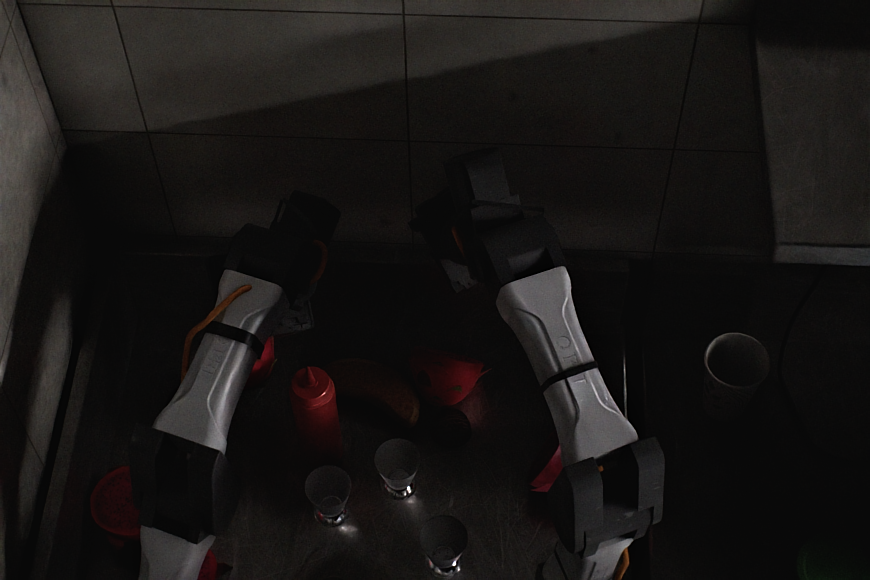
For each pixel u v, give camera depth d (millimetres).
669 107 1547
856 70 1375
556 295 1307
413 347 1873
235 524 1733
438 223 1484
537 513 1737
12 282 1485
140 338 1886
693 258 1777
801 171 1305
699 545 1711
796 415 1804
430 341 1878
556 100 1547
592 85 1524
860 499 1743
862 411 1812
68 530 1616
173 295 1854
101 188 1720
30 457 1565
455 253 1453
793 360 1856
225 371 1385
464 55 1496
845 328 1838
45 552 1554
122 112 1601
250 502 1750
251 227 1452
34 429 1575
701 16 1432
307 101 1569
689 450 1783
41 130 1561
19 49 1480
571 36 1465
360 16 1456
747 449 1784
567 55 1488
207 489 1358
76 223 1705
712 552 1706
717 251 1763
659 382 1839
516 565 1700
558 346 1289
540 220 1338
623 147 1607
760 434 1795
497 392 1833
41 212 1572
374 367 1801
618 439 1262
